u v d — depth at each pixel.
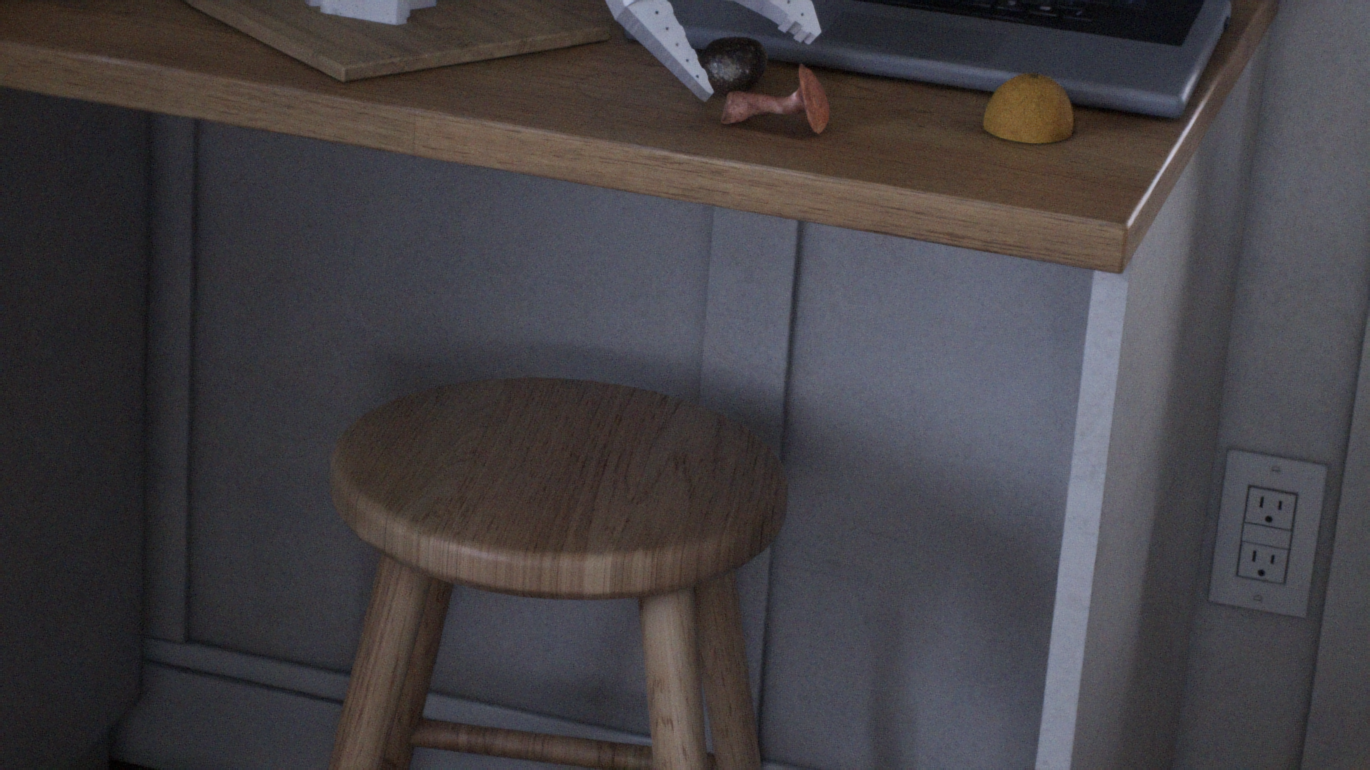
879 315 2.518
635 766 2.487
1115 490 2.001
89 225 2.548
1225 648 2.526
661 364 2.580
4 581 2.513
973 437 2.528
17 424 2.490
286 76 1.993
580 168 1.940
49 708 2.624
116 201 2.586
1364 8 2.345
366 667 2.236
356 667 2.242
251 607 2.751
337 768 2.252
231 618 2.760
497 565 2.159
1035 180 1.917
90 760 2.765
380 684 2.237
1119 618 2.116
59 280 2.516
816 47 2.069
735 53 2.004
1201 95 2.084
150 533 2.744
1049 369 2.494
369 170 2.596
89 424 2.607
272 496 2.712
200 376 2.696
